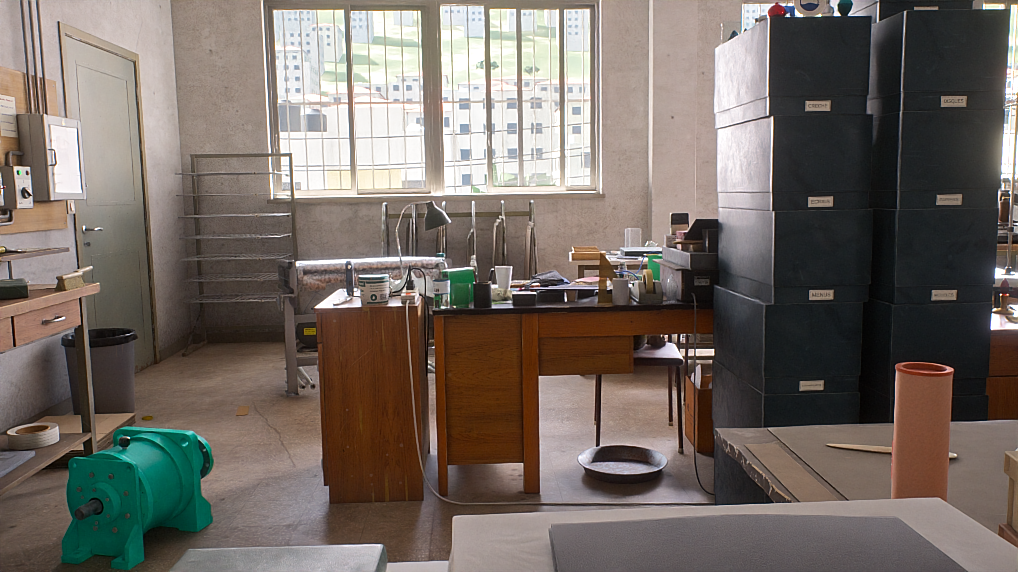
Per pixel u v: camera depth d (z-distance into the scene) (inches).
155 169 237.12
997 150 94.48
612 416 172.04
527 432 127.89
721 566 15.30
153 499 107.85
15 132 163.08
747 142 104.53
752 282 105.26
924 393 27.38
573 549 16.15
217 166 258.90
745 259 107.21
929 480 27.66
